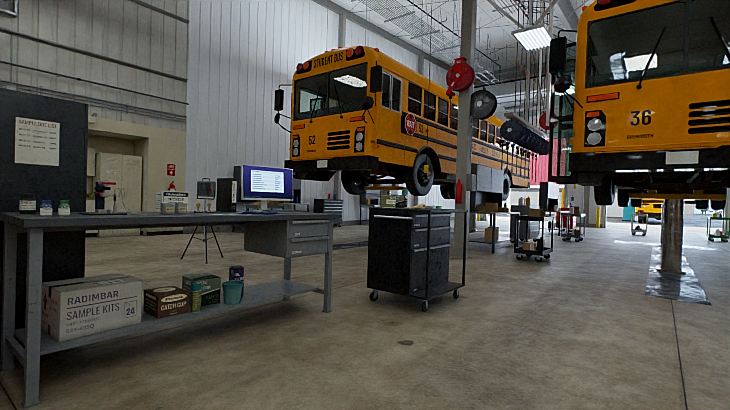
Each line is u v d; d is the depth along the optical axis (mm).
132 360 2371
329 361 2440
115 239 8428
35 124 2368
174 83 9763
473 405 1966
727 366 2575
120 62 8762
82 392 1979
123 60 8820
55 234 2463
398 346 2728
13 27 7347
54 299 2126
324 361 2438
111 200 8950
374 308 3668
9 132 2276
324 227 3390
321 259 6531
